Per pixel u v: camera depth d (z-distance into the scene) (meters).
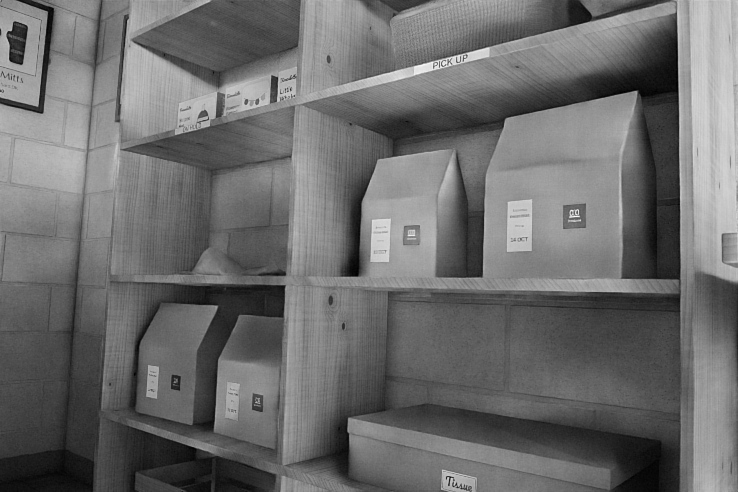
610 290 0.891
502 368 1.367
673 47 0.981
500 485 1.009
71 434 2.621
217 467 1.883
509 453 1.001
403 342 1.546
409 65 1.252
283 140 1.682
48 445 2.598
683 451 0.810
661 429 1.145
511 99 1.271
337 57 1.461
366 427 1.196
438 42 1.207
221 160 1.964
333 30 1.452
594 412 1.229
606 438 1.115
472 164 1.466
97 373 2.522
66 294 2.679
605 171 0.979
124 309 1.864
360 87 1.247
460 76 1.154
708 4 0.963
